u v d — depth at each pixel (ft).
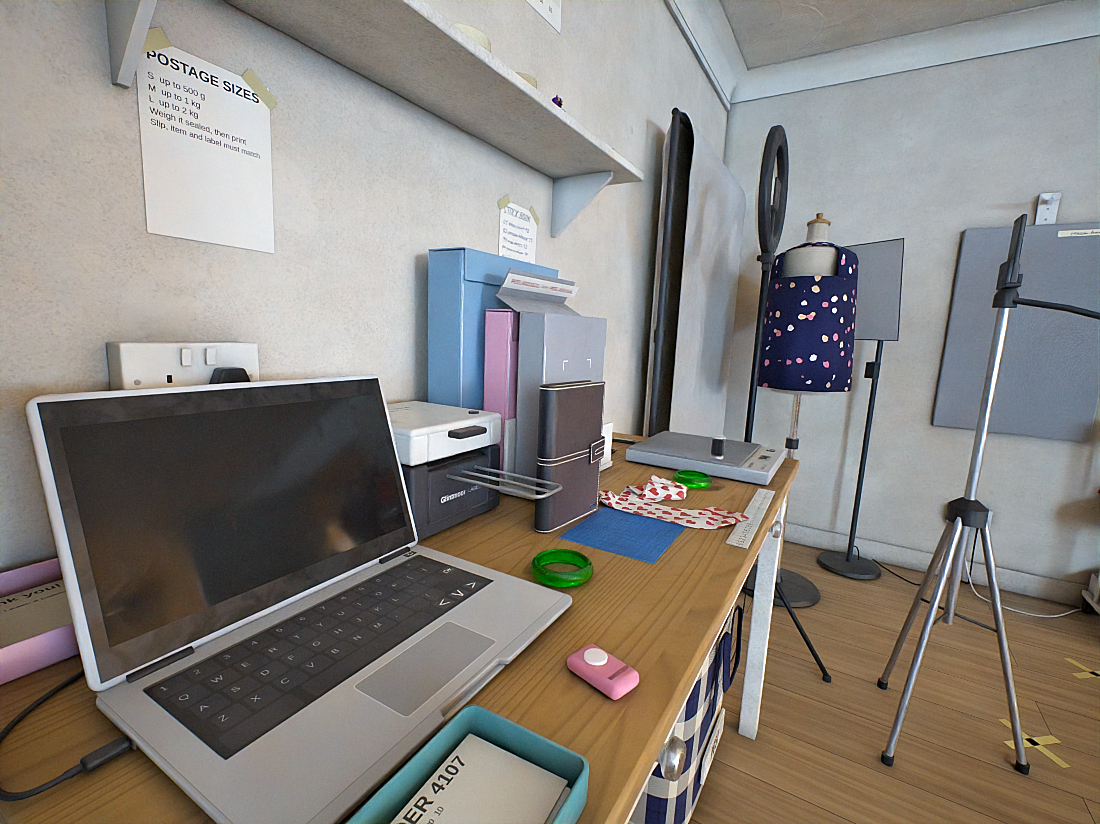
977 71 6.755
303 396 1.786
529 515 2.582
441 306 2.921
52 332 1.704
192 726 1.114
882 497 7.867
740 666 5.271
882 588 7.093
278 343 2.370
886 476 7.809
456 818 0.929
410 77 2.569
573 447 2.423
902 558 7.781
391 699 1.221
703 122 7.363
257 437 1.623
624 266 5.598
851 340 5.971
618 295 5.553
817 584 7.129
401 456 2.115
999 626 4.061
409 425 2.164
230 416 1.566
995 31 6.530
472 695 1.280
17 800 0.971
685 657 1.490
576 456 2.458
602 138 4.820
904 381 7.555
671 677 1.400
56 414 1.231
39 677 1.299
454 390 2.941
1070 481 6.731
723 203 6.869
